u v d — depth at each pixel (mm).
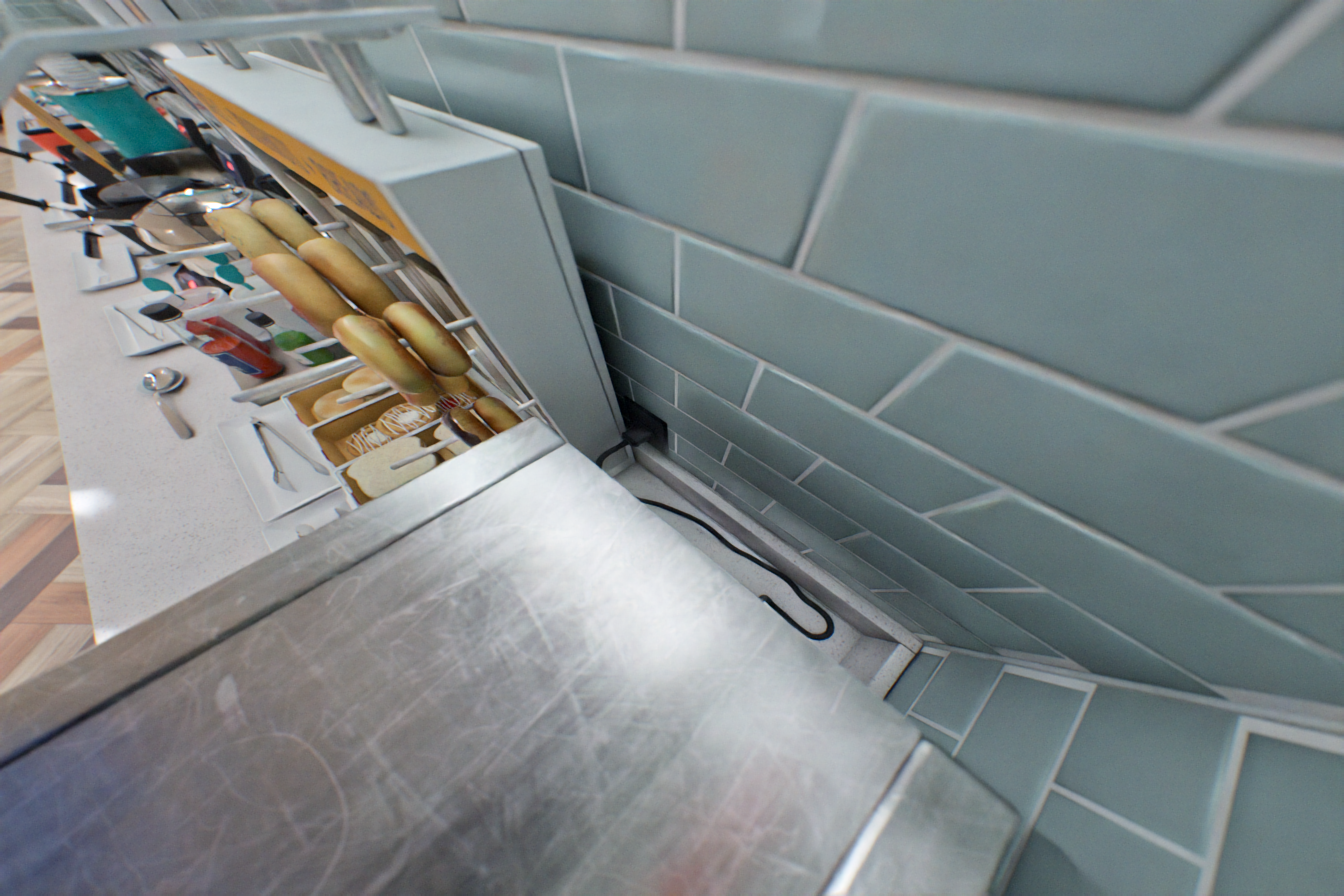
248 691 187
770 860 151
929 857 150
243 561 572
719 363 276
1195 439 120
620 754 171
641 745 173
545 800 162
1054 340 125
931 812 157
